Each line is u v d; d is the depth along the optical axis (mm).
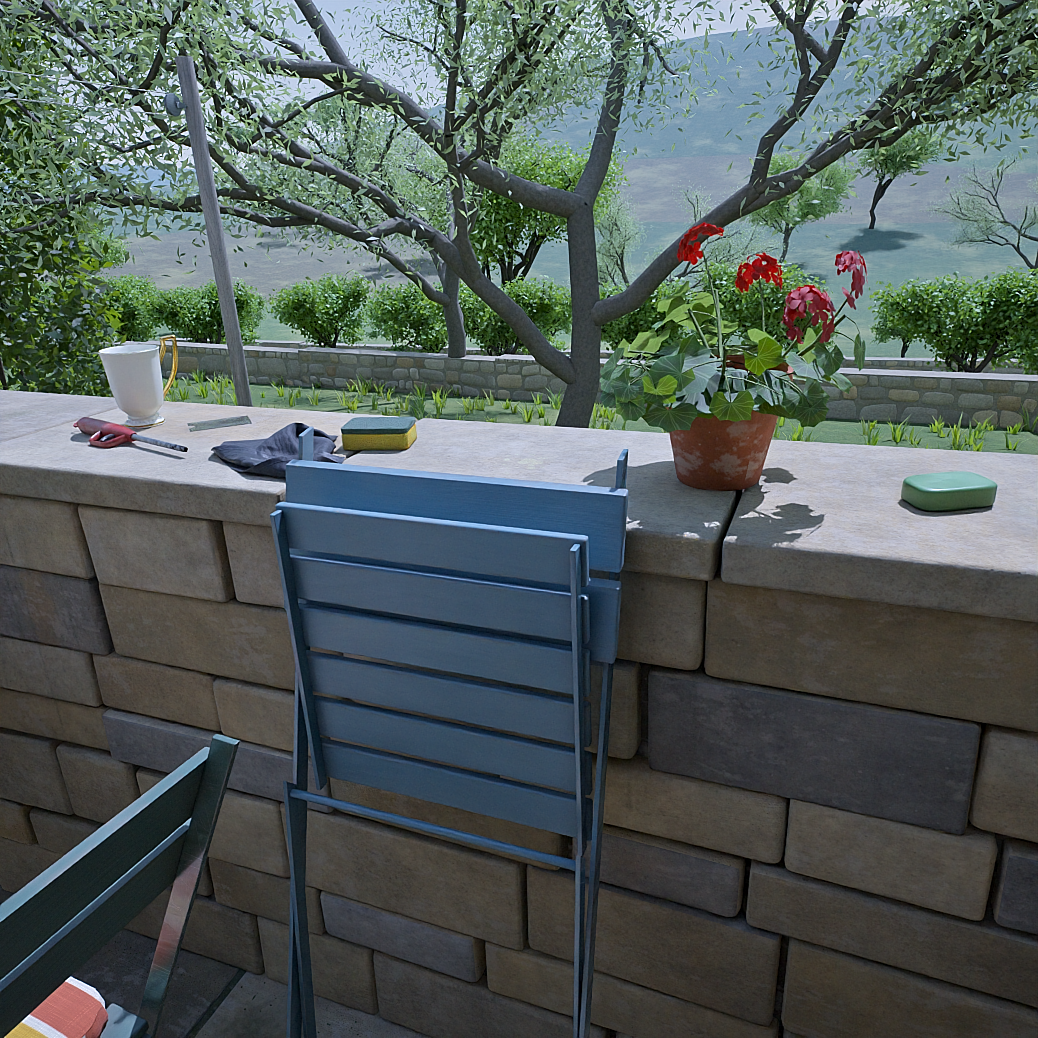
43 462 1158
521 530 804
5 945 554
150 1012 867
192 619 1169
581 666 826
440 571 893
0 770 1486
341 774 1026
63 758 1400
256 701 1178
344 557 936
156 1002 854
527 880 1113
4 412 1454
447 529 830
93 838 595
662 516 876
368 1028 1331
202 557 1105
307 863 1267
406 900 1212
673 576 850
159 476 1078
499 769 926
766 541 805
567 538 784
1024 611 735
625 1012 1129
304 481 944
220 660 1178
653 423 849
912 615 792
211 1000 1391
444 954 1218
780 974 1039
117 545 1162
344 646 943
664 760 958
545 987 1167
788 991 1011
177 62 3945
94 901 652
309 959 1068
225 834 1312
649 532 842
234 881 1351
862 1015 980
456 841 1128
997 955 888
